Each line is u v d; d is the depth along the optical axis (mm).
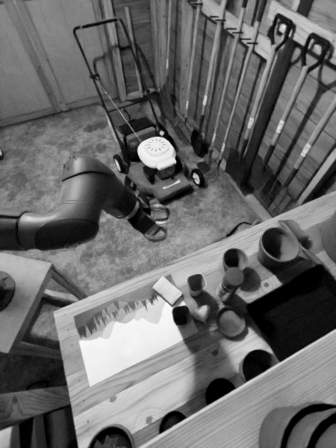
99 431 645
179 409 766
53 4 2253
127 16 2479
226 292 849
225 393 783
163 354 848
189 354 848
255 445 318
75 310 927
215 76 1992
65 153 2618
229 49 1852
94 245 2032
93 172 496
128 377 811
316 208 1179
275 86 1525
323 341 383
